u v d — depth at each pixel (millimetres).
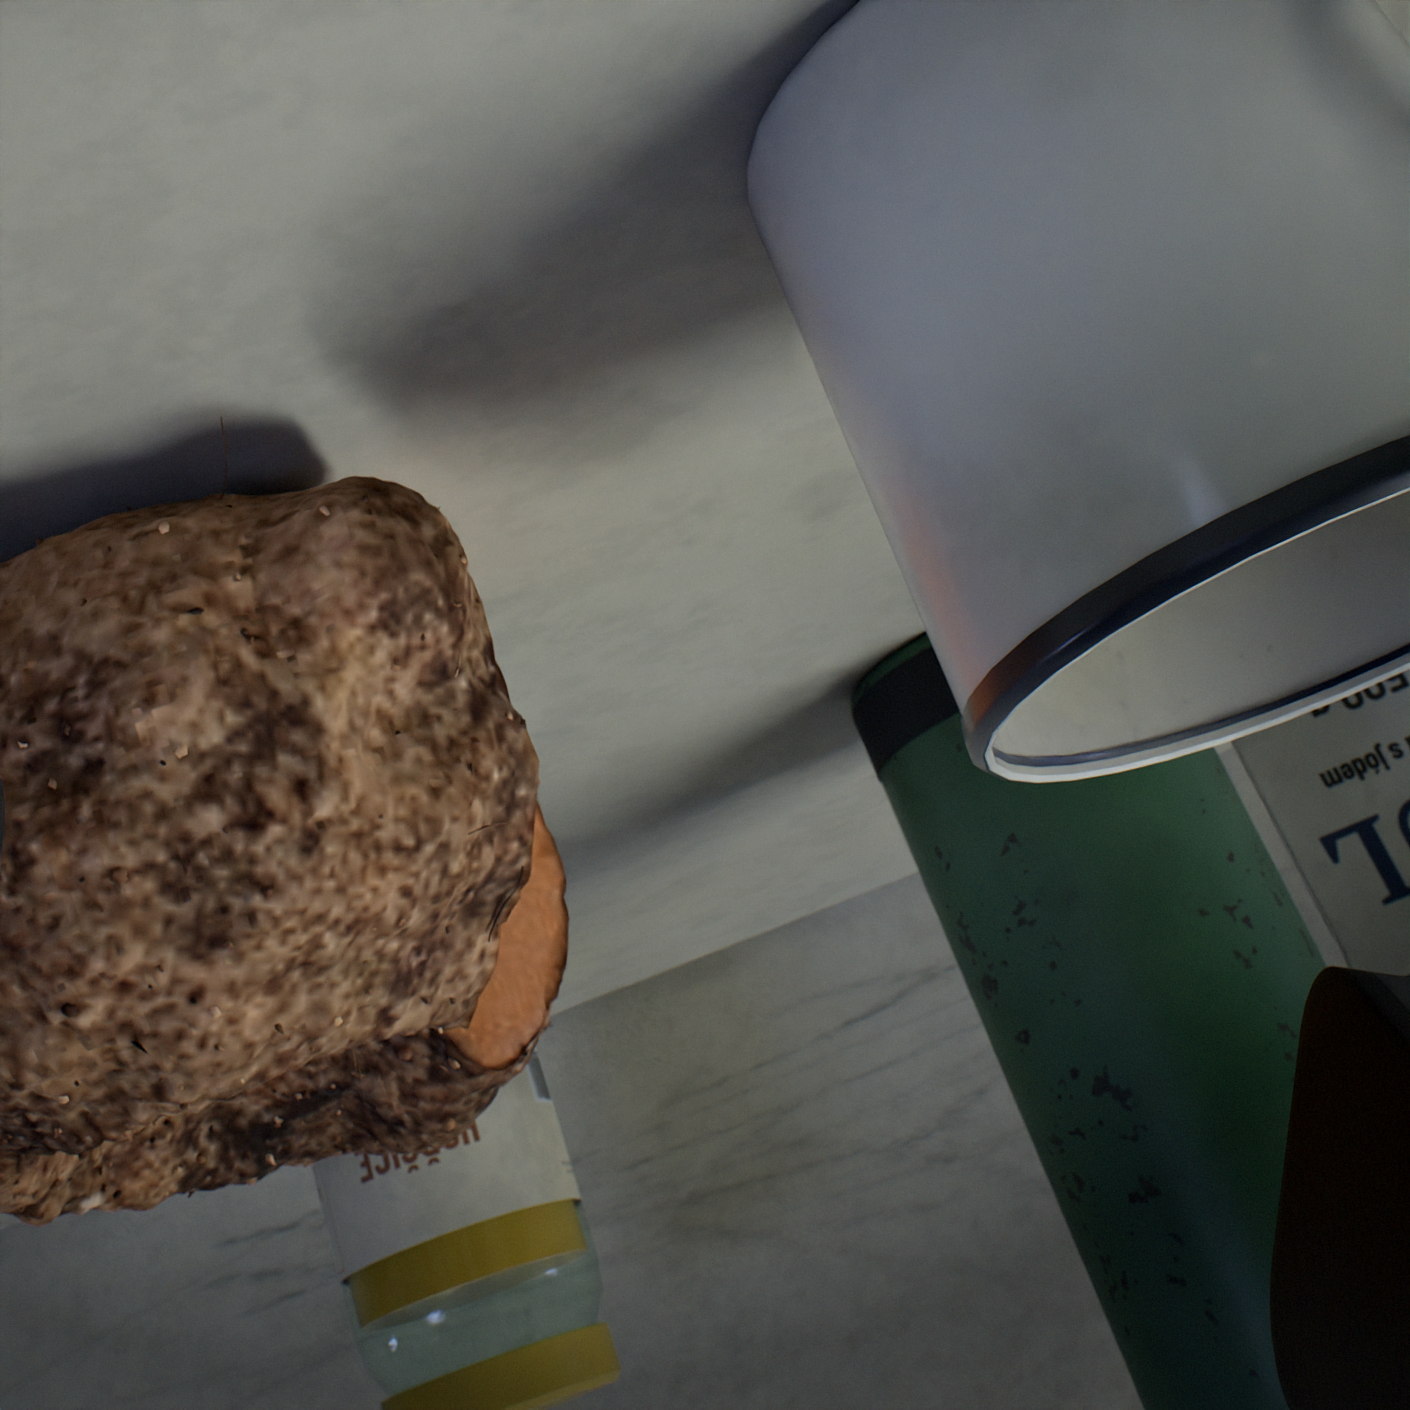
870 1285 643
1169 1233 388
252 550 252
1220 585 261
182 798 232
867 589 417
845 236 228
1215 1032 398
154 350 252
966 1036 668
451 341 274
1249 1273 378
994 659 206
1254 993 402
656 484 336
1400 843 543
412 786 242
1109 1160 400
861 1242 649
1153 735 250
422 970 249
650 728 451
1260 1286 376
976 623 209
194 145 219
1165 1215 389
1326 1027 98
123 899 229
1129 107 208
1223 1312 378
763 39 236
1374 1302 89
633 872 560
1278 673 254
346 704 243
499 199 247
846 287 228
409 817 240
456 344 275
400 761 244
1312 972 413
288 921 232
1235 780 682
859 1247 648
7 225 221
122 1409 688
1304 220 198
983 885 431
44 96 204
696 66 236
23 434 259
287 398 273
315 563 248
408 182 238
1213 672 255
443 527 260
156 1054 234
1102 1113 402
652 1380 647
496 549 339
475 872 247
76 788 233
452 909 249
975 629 209
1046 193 208
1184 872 415
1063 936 416
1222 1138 389
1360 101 208
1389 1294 88
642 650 405
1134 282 200
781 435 335
